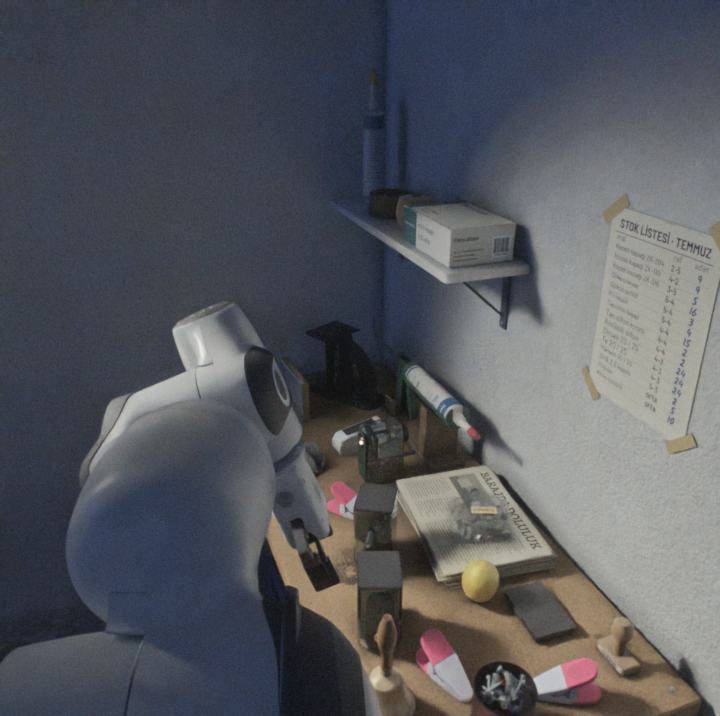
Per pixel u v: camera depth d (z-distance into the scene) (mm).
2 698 299
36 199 1553
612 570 1168
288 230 1792
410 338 1830
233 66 1595
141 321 1744
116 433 601
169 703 296
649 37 925
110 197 1607
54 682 303
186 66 1560
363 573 1043
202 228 1710
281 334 1897
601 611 1145
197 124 1615
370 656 1061
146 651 316
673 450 992
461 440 1634
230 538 350
